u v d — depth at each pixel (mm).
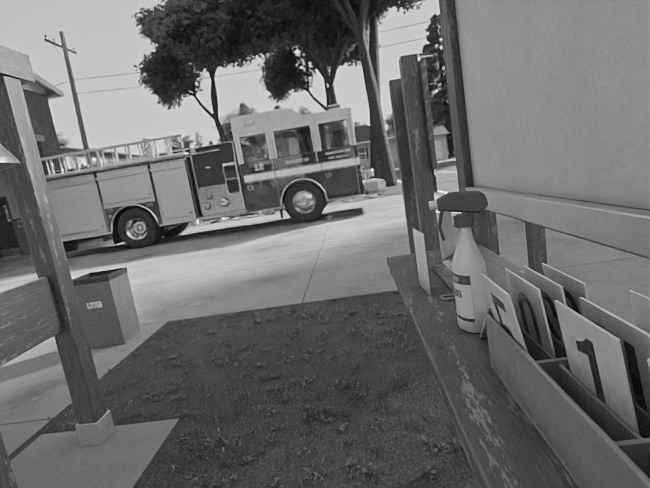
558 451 451
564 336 472
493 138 1242
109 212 11007
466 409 571
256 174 10630
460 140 1492
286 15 22564
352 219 9956
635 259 3713
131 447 2087
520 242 5019
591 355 418
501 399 581
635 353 388
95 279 3562
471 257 782
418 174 2295
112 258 9926
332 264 5475
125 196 10946
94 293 3587
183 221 10916
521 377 533
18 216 15155
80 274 8194
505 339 575
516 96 1039
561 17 788
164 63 26694
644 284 3112
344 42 25317
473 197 781
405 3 23737
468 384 631
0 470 1587
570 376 477
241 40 24915
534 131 969
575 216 785
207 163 10837
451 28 1431
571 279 536
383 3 23152
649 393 384
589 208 735
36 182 1984
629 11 610
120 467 1941
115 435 2220
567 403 411
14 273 10096
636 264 3578
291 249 7140
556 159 886
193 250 9025
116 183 10883
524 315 592
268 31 23422
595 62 706
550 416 458
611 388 396
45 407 2683
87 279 3566
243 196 10827
